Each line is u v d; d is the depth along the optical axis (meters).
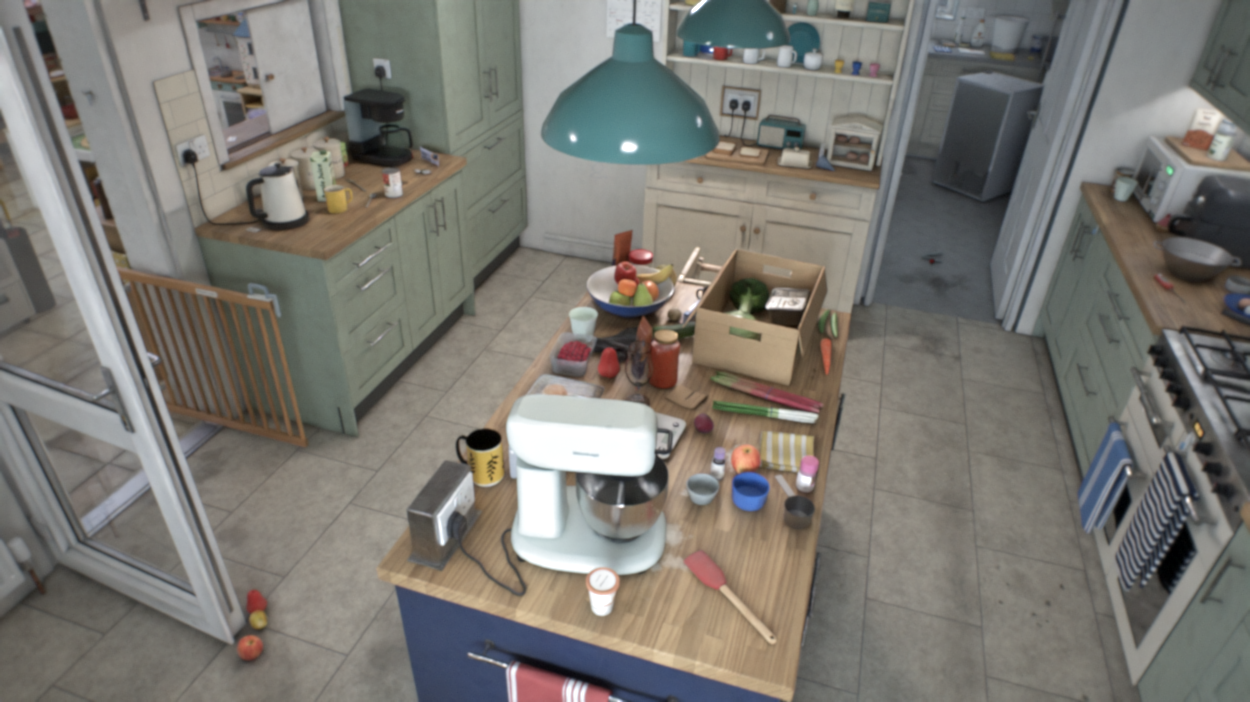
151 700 2.346
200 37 6.571
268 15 3.299
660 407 2.172
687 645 1.523
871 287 4.495
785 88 4.058
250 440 3.382
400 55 3.669
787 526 1.802
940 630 2.654
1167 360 2.547
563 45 4.320
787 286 2.601
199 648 2.505
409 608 1.737
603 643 1.549
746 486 1.900
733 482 1.852
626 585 1.644
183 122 2.917
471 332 4.183
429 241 3.694
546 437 1.547
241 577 2.753
